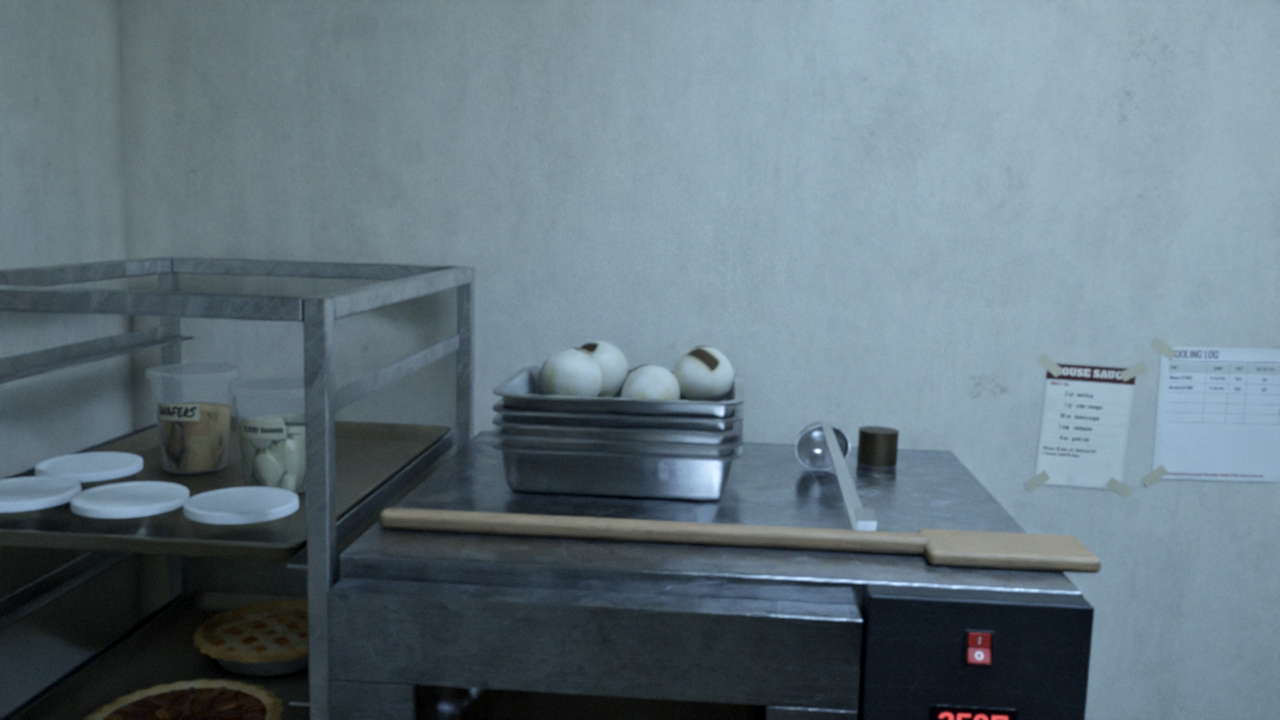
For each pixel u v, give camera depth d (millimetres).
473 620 1103
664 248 1782
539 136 1773
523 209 1791
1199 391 1748
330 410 1136
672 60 1741
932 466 1635
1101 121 1705
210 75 1800
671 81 1746
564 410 1382
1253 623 1792
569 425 1381
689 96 1747
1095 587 1804
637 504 1378
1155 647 1810
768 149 1749
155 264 1724
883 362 1780
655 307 1796
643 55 1744
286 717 1473
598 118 1762
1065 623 1069
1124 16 1682
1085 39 1691
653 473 1386
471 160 1786
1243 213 1708
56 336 1662
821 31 1719
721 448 1361
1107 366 1755
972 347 1767
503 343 1823
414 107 1782
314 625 1160
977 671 1082
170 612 1781
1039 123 1713
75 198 1697
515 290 1810
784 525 1303
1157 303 1736
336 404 1213
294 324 1845
